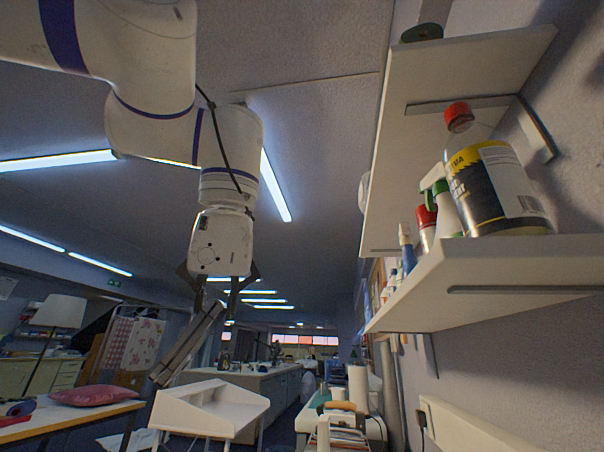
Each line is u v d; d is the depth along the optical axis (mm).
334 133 1377
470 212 270
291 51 1004
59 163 1653
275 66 1062
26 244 3261
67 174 1837
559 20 311
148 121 315
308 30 934
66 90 1205
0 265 3165
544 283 247
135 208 2265
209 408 1868
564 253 183
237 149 383
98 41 234
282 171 1694
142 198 2100
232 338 13605
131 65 250
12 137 1511
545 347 355
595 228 279
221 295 6015
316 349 13299
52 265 3557
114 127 330
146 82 267
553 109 328
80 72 257
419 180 597
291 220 2277
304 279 4262
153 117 310
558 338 333
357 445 932
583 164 290
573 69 296
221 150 350
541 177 353
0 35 212
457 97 401
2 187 2043
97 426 3508
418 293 311
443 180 425
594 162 277
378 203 698
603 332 273
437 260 210
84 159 1605
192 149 375
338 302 4950
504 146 277
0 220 2655
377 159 540
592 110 276
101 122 1378
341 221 2303
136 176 1822
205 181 377
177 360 303
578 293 254
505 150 273
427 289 290
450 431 568
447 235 368
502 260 194
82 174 1829
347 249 2923
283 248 2992
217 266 376
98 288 4262
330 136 1397
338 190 1863
